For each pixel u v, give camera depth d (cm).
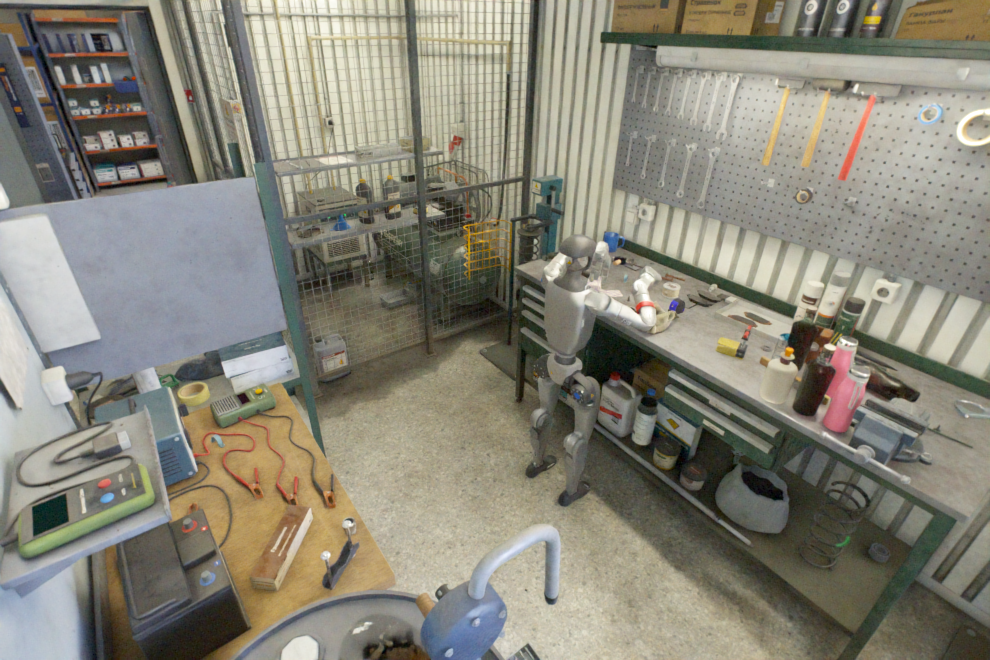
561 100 306.8
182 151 389.4
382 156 288.4
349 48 407.9
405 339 346.0
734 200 232.7
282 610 117.7
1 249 132.7
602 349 257.4
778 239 224.4
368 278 452.3
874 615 168.4
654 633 198.2
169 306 164.9
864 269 200.9
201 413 176.4
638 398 257.8
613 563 223.7
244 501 144.3
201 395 187.8
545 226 322.5
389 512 246.0
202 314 171.9
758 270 235.9
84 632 104.5
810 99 196.4
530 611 205.1
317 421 217.5
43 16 602.7
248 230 169.1
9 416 105.2
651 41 219.3
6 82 402.8
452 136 412.2
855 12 163.2
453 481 263.0
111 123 712.5
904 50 153.1
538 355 284.7
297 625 97.5
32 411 120.5
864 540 215.0
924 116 170.6
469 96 380.2
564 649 192.8
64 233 141.4
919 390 183.0
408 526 239.2
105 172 698.4
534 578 217.4
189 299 167.5
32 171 340.9
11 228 132.1
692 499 229.9
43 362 143.8
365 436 290.9
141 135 715.1
